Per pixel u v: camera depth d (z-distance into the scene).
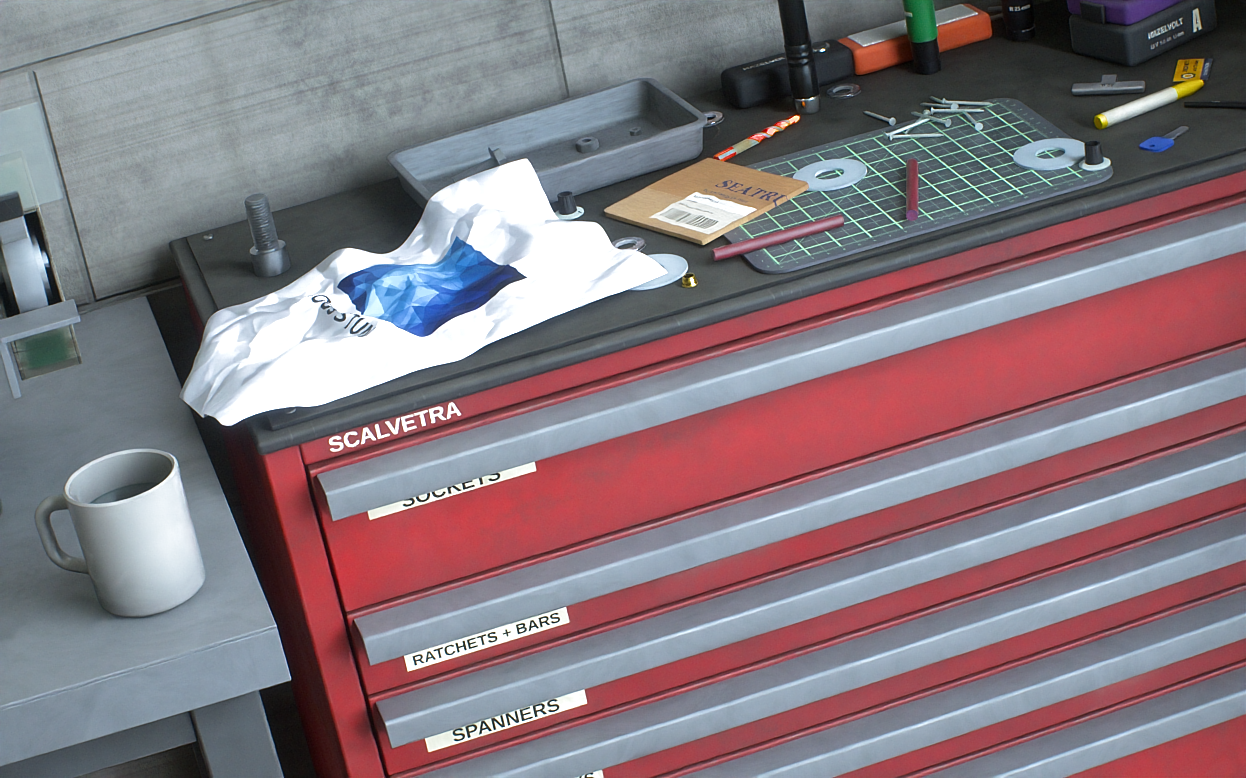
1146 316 2.246
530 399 2.122
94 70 2.403
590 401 2.120
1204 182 2.217
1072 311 2.224
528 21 2.499
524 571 2.166
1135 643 2.337
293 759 2.712
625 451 2.158
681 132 2.370
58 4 2.372
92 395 2.307
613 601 2.204
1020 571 2.303
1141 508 2.273
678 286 2.169
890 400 2.207
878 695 2.309
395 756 2.201
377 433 2.095
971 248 2.168
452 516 2.137
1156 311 2.247
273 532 2.212
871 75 2.505
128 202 2.456
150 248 2.478
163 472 1.974
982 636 2.275
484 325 2.138
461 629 2.136
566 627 2.201
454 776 2.203
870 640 2.275
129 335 2.406
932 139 2.336
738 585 2.233
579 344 2.116
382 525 2.123
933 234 2.172
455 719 2.164
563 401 2.127
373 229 2.385
